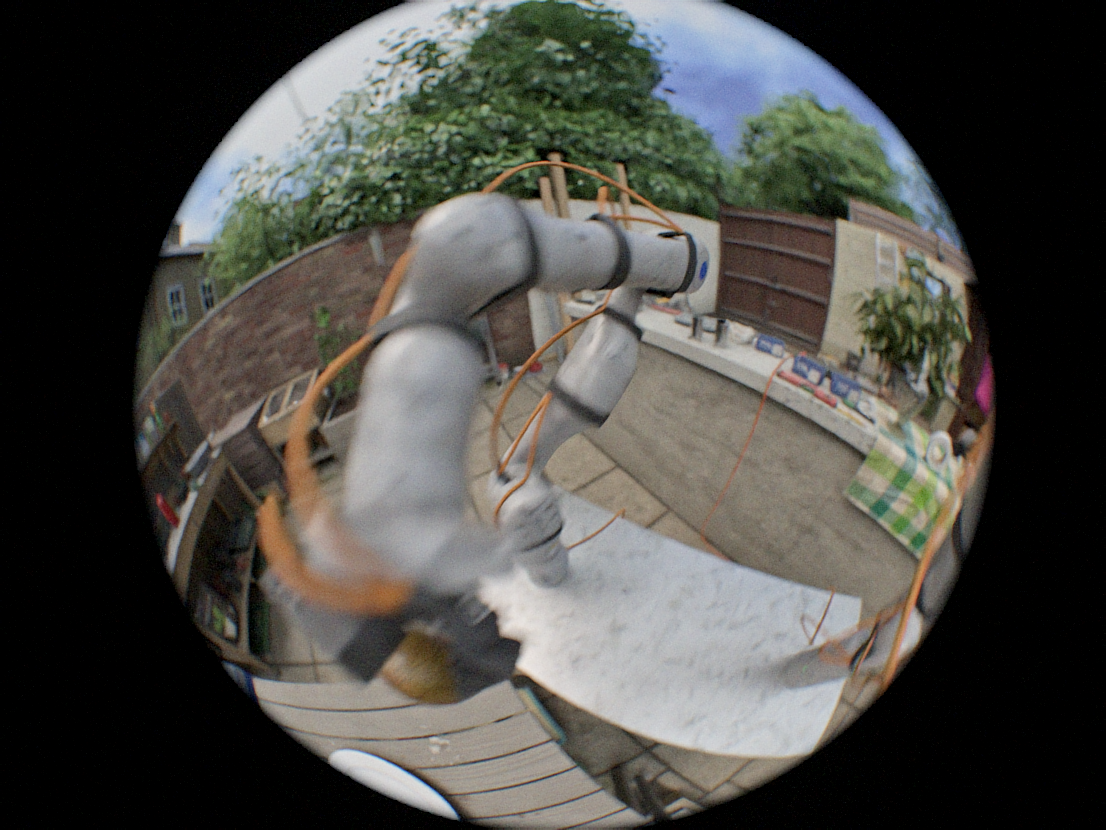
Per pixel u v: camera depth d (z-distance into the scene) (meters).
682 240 0.271
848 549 0.467
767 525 0.820
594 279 0.213
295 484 1.582
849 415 0.455
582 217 2.567
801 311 3.178
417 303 0.159
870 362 2.213
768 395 0.689
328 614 0.053
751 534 0.906
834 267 2.272
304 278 1.384
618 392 0.344
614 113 2.628
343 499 1.506
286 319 1.413
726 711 0.185
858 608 0.217
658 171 2.643
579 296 2.766
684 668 0.304
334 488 1.592
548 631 0.417
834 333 2.706
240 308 1.011
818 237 2.306
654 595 0.462
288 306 1.380
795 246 2.760
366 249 1.635
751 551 0.915
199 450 0.524
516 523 0.337
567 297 2.746
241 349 1.150
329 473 1.736
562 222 0.174
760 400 0.750
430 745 0.135
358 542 0.063
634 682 0.300
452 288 0.131
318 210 1.158
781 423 0.697
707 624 0.375
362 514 0.081
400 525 0.083
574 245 0.177
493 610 0.120
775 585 0.394
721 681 0.252
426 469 0.114
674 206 3.040
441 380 0.121
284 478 1.418
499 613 0.120
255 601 0.539
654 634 0.385
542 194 2.198
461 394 0.132
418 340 0.118
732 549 1.023
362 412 0.113
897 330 0.711
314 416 1.522
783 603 0.348
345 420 1.633
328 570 0.054
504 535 0.102
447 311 0.132
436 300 0.146
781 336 3.583
